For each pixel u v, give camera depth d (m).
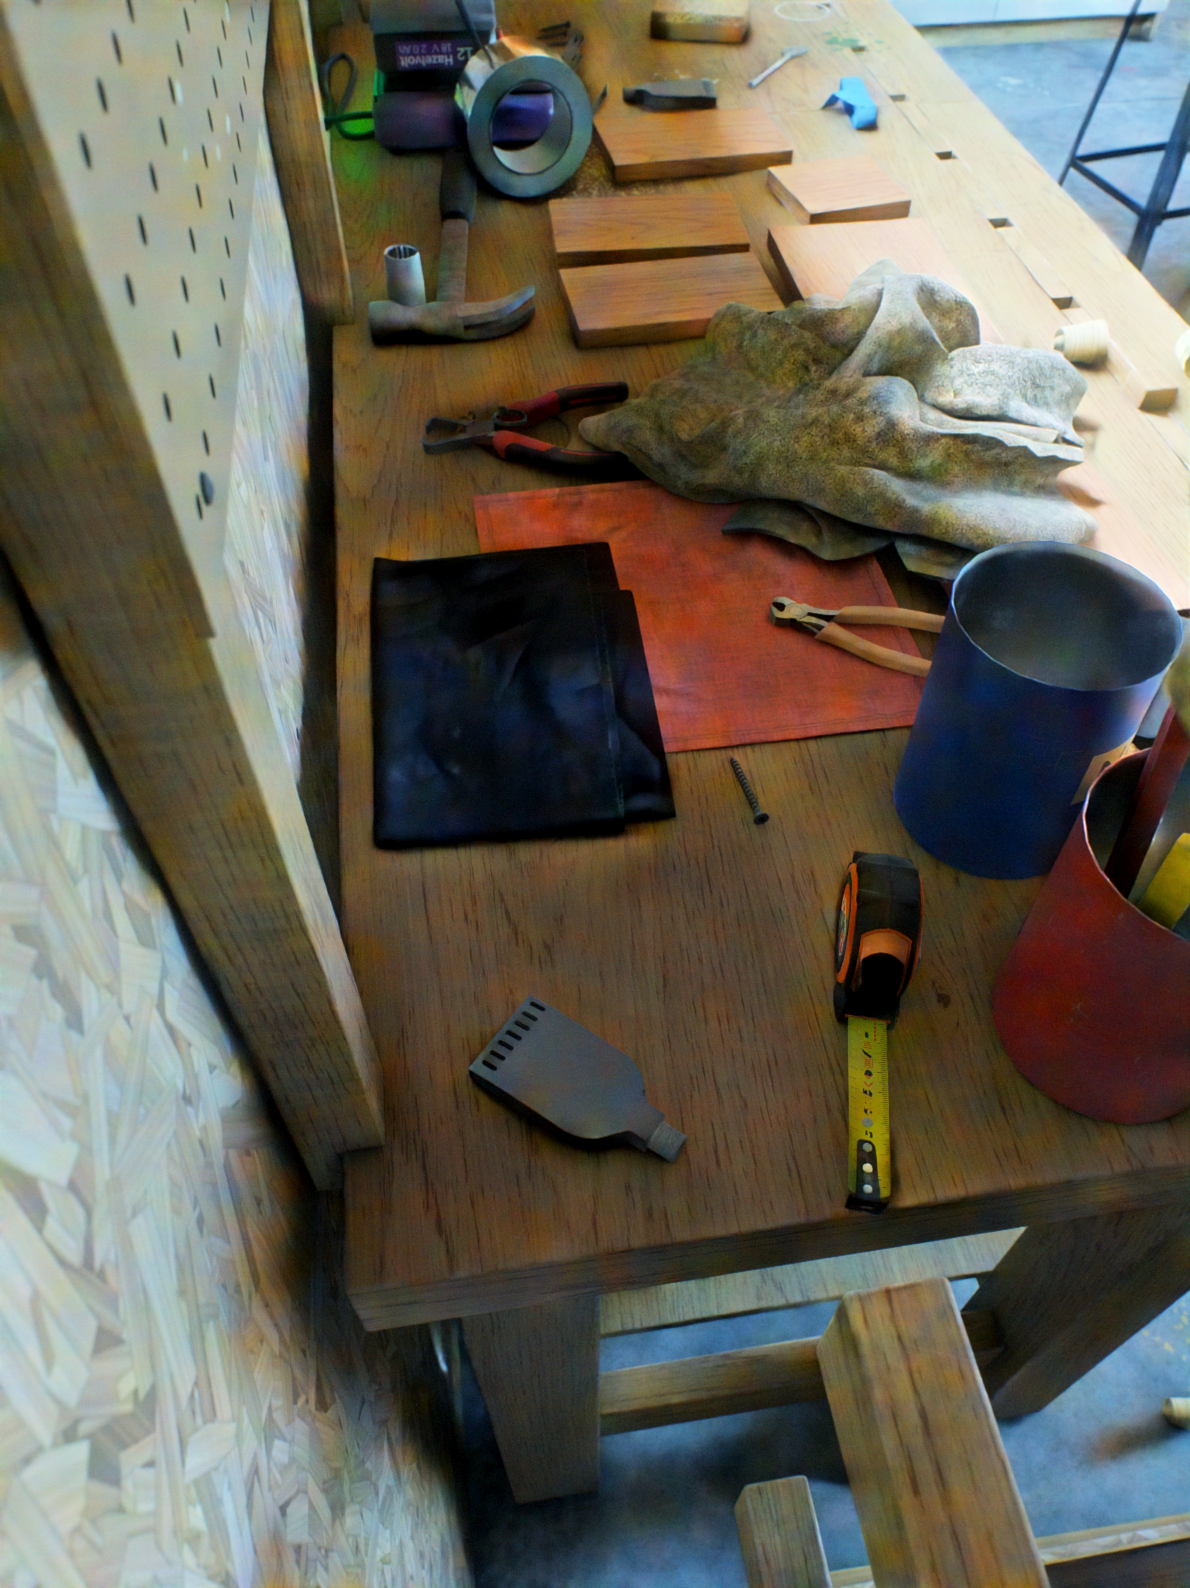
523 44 1.042
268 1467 0.402
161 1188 0.321
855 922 0.521
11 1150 0.231
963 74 3.711
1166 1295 0.935
